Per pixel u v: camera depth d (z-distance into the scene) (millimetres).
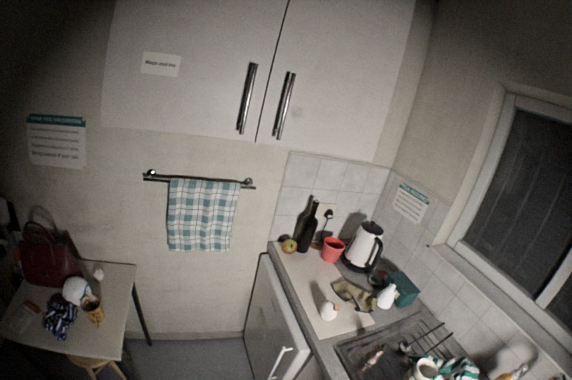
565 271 437
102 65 578
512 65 574
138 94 438
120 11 337
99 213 786
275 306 904
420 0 831
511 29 540
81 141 651
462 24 751
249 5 432
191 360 1165
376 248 1035
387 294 847
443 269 849
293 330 754
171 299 1107
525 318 513
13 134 503
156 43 403
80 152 664
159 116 477
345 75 586
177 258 1011
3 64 376
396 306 873
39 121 544
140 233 892
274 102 559
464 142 814
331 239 1127
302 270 986
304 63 538
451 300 780
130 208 832
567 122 463
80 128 631
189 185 812
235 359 1267
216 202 887
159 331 1191
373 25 542
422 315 832
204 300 1186
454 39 808
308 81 562
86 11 465
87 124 638
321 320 748
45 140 581
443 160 913
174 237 877
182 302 1142
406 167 1118
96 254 848
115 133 696
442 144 919
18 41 376
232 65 486
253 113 554
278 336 850
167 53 423
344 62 568
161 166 814
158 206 875
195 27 418
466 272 768
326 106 609
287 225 1131
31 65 446
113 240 856
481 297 659
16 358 552
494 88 665
